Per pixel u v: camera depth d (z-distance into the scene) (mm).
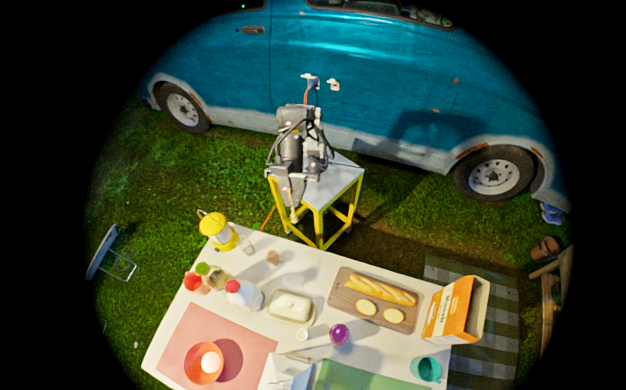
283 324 791
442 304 715
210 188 1989
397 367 724
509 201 1976
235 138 2338
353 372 714
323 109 1612
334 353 746
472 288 680
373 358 739
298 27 1160
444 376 705
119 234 1738
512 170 1595
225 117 1973
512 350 1330
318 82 1444
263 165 2134
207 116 2011
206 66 1529
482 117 1265
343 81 1379
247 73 1512
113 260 1592
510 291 1541
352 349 753
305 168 1118
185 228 1776
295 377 530
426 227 1814
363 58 1214
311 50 1256
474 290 667
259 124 1940
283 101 1648
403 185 2014
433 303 796
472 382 1249
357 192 1268
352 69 1300
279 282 867
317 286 861
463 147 1499
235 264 900
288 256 921
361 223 1824
